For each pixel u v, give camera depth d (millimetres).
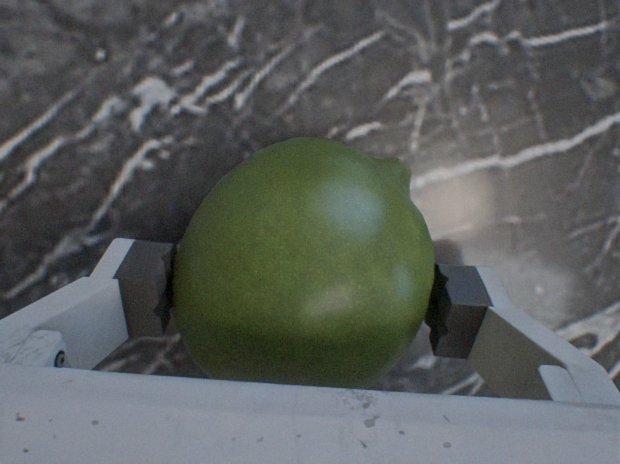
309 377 95
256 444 61
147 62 138
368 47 143
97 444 59
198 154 143
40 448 58
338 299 90
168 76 139
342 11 141
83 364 99
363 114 145
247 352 93
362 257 92
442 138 149
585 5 147
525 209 154
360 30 142
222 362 97
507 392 101
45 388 65
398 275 95
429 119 147
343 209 94
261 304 90
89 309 95
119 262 104
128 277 100
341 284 90
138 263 105
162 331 109
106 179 142
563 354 90
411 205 106
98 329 99
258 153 109
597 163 154
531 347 93
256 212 94
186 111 141
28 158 139
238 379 98
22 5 133
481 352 106
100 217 143
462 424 66
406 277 96
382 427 65
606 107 152
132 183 142
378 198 98
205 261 97
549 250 157
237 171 105
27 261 143
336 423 64
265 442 61
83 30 135
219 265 94
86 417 62
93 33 136
